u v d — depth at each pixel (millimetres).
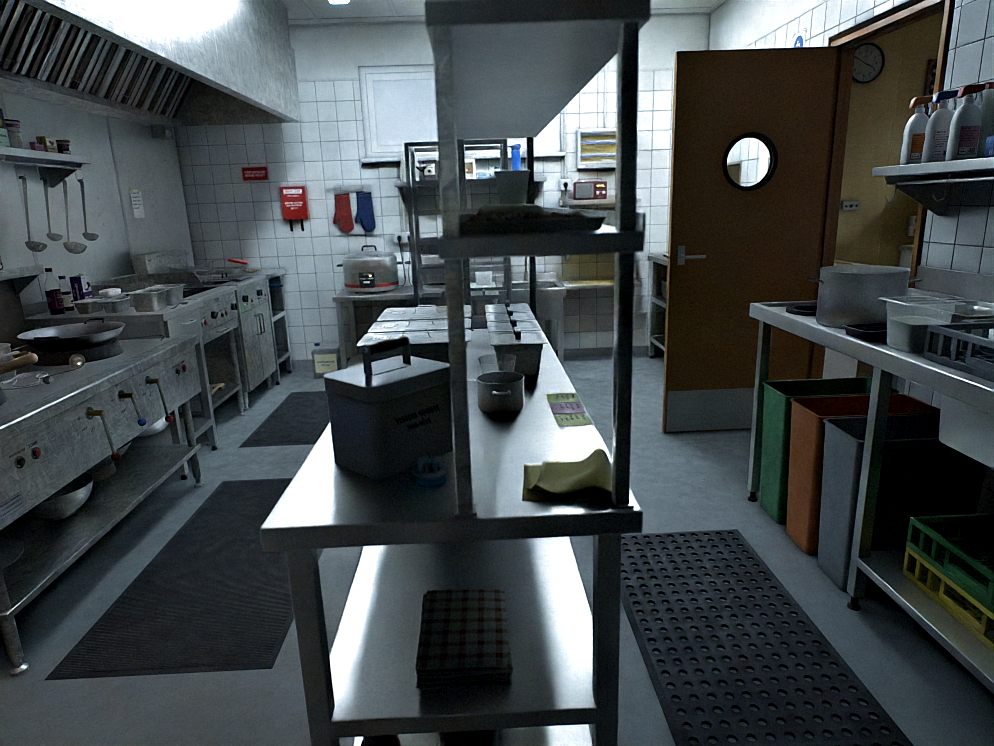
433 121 5296
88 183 4018
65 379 2496
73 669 2053
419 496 1105
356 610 1437
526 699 1162
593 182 5278
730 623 2154
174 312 3370
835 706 1791
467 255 925
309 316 5634
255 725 1809
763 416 2867
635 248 930
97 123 4143
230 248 5465
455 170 902
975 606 1861
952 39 2586
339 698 1181
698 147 3491
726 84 3414
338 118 5231
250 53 3765
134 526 2992
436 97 877
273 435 4126
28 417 2004
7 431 1912
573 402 1588
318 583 1083
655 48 5179
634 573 2459
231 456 3807
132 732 1800
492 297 3693
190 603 2378
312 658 1093
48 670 2059
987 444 1719
